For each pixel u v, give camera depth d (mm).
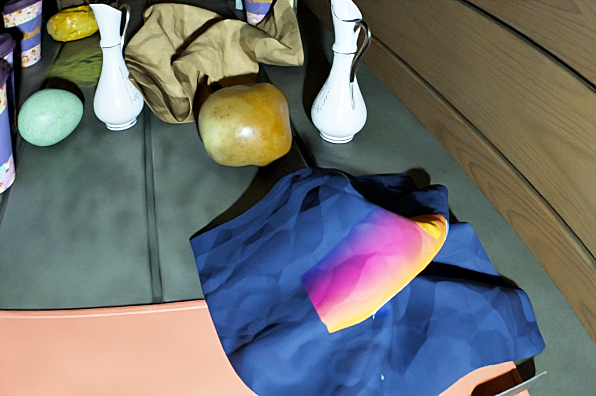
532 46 455
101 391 253
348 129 467
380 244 272
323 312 265
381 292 263
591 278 403
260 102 402
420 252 276
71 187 409
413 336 290
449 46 605
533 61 453
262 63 642
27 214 375
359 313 264
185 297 322
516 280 347
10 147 393
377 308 265
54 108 430
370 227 276
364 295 263
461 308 281
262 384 264
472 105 579
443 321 279
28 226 363
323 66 642
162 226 377
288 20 644
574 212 425
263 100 405
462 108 602
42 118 422
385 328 278
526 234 506
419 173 454
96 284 323
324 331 265
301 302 276
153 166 442
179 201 403
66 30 692
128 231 369
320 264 286
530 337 295
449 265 343
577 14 368
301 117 526
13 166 407
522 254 370
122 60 458
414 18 680
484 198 428
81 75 602
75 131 486
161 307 310
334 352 282
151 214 396
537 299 331
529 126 479
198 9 633
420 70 691
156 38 557
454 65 602
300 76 612
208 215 391
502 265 360
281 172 443
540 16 424
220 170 441
